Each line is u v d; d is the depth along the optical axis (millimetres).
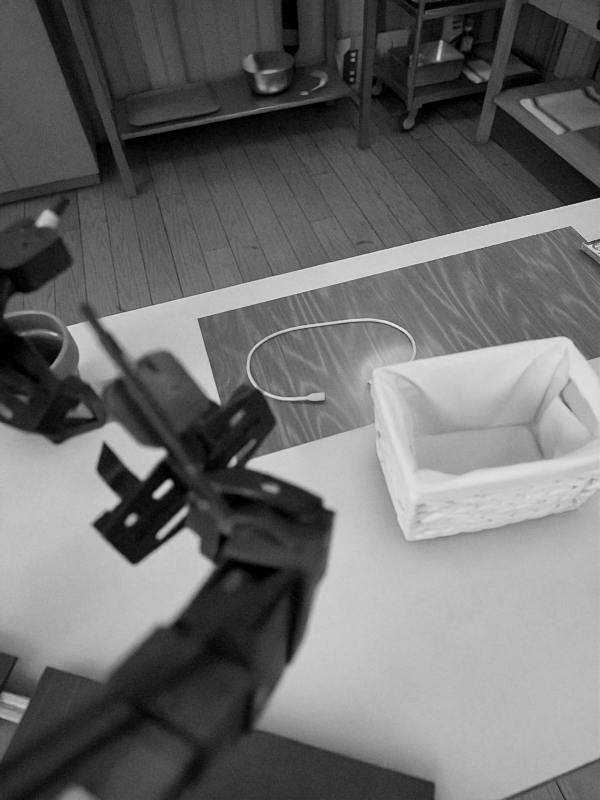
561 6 1856
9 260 351
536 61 2774
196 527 324
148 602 570
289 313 830
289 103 2447
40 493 657
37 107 2095
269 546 259
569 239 911
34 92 2053
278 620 237
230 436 385
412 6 2231
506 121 2656
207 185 2418
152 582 583
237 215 2264
